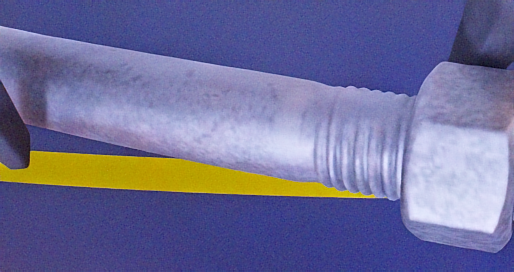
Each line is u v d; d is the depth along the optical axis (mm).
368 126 128
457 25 325
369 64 296
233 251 213
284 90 133
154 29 302
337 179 130
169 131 133
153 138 134
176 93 133
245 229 220
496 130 118
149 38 296
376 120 128
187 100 132
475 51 139
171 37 299
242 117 130
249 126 130
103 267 201
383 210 232
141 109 133
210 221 221
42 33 292
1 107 121
